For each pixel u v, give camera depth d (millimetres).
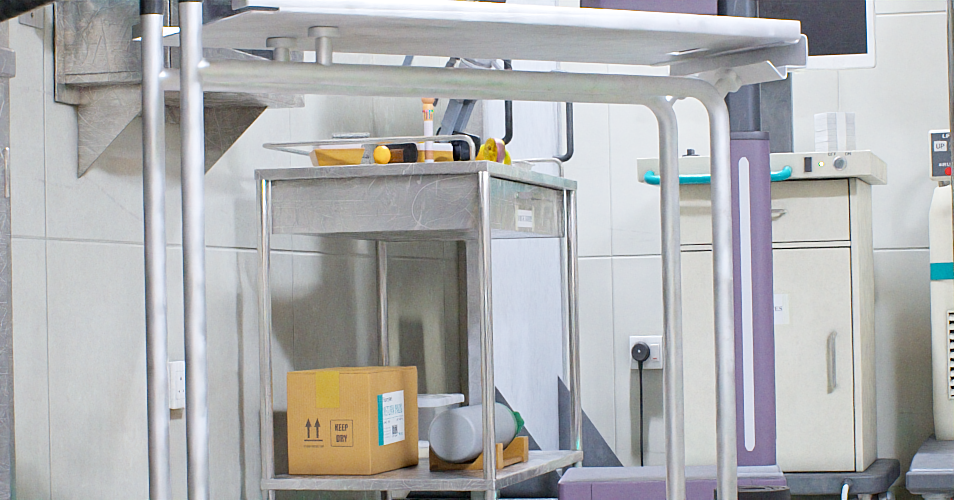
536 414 5626
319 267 4969
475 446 4420
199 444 2536
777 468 4372
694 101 5961
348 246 5173
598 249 6014
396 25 2636
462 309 6101
